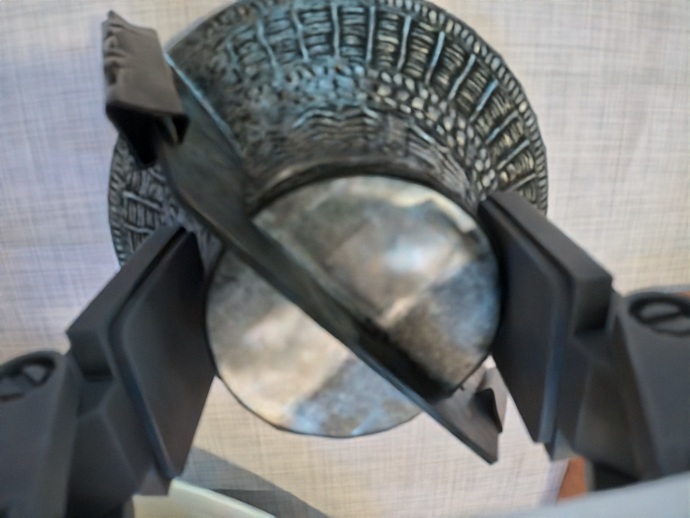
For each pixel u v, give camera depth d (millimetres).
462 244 74
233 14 100
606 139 129
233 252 60
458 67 105
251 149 93
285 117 93
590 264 58
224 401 151
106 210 123
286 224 72
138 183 109
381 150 85
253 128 95
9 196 119
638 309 56
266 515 145
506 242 76
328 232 72
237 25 100
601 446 56
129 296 67
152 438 66
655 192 137
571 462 174
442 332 81
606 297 56
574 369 58
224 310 75
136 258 77
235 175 81
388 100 96
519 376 75
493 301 79
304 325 79
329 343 80
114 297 64
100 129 115
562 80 121
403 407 87
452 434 76
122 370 61
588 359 54
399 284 77
